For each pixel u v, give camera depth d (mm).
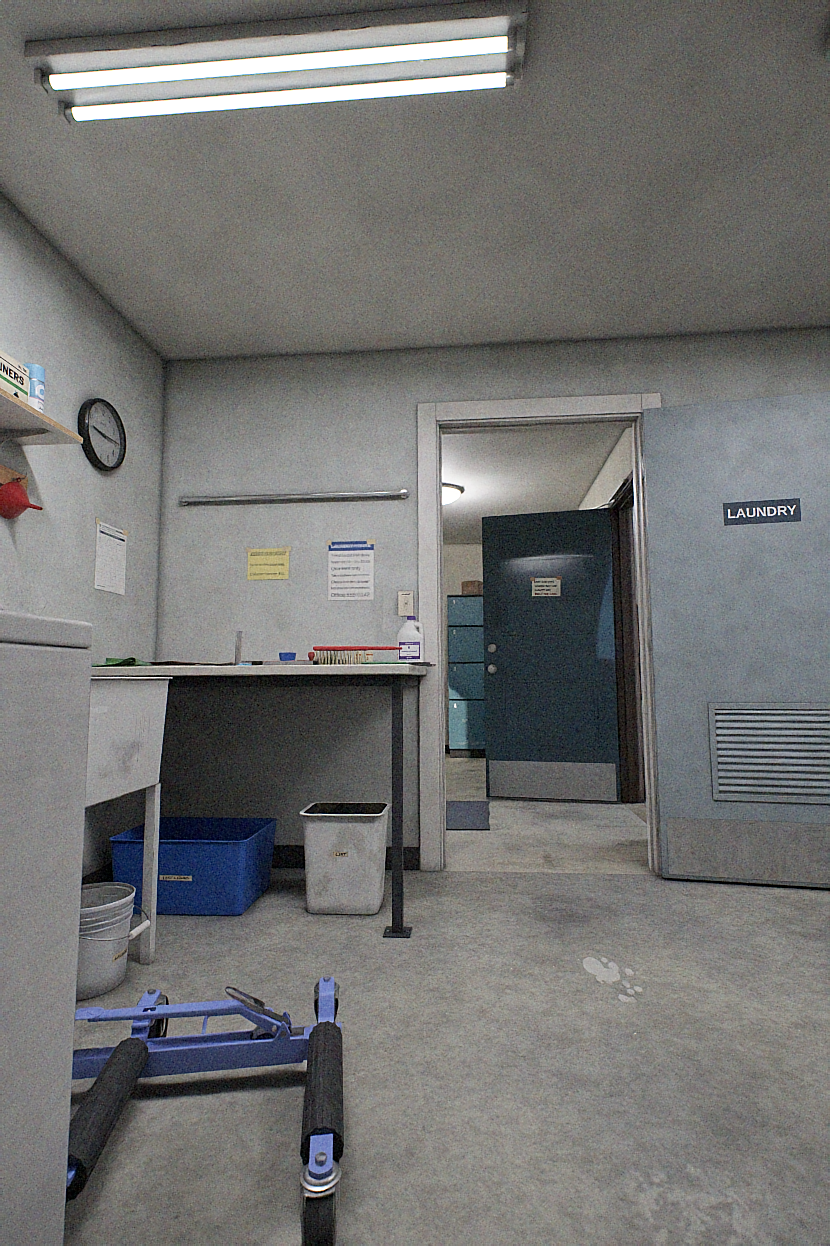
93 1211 1023
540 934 2101
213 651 2989
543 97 1744
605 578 4413
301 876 2738
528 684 4479
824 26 1565
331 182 2033
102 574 2584
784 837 2565
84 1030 1548
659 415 2828
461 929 2147
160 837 2677
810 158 1958
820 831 2539
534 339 2975
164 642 3012
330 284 2552
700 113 1798
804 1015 1595
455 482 5120
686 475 2778
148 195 2084
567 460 4624
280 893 2523
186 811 2927
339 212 2162
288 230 2247
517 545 4589
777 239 2314
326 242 2309
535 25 1554
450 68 1616
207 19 1536
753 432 2734
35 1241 618
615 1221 996
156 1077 1362
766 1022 1563
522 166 1975
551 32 1571
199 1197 1047
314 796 2885
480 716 6780
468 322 2829
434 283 2550
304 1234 857
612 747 4301
